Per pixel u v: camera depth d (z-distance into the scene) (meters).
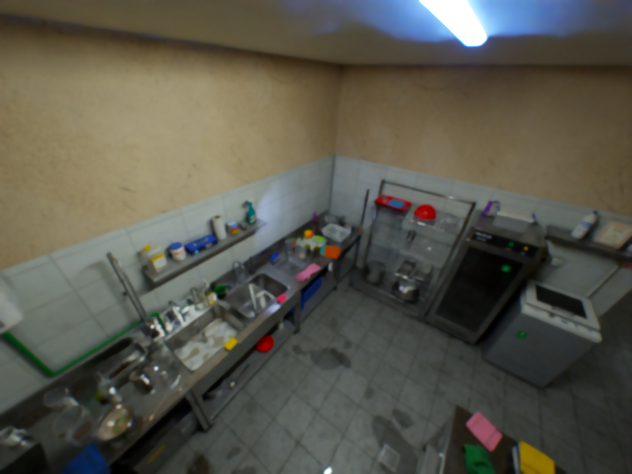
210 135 1.887
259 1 0.704
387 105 2.807
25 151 1.160
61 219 1.357
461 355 2.868
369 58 2.101
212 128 1.879
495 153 2.414
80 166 1.341
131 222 1.656
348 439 2.151
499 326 2.743
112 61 1.290
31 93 1.111
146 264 1.845
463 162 2.608
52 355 1.558
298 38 1.280
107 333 1.795
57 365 1.602
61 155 1.264
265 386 2.502
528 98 2.114
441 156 2.707
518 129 2.238
